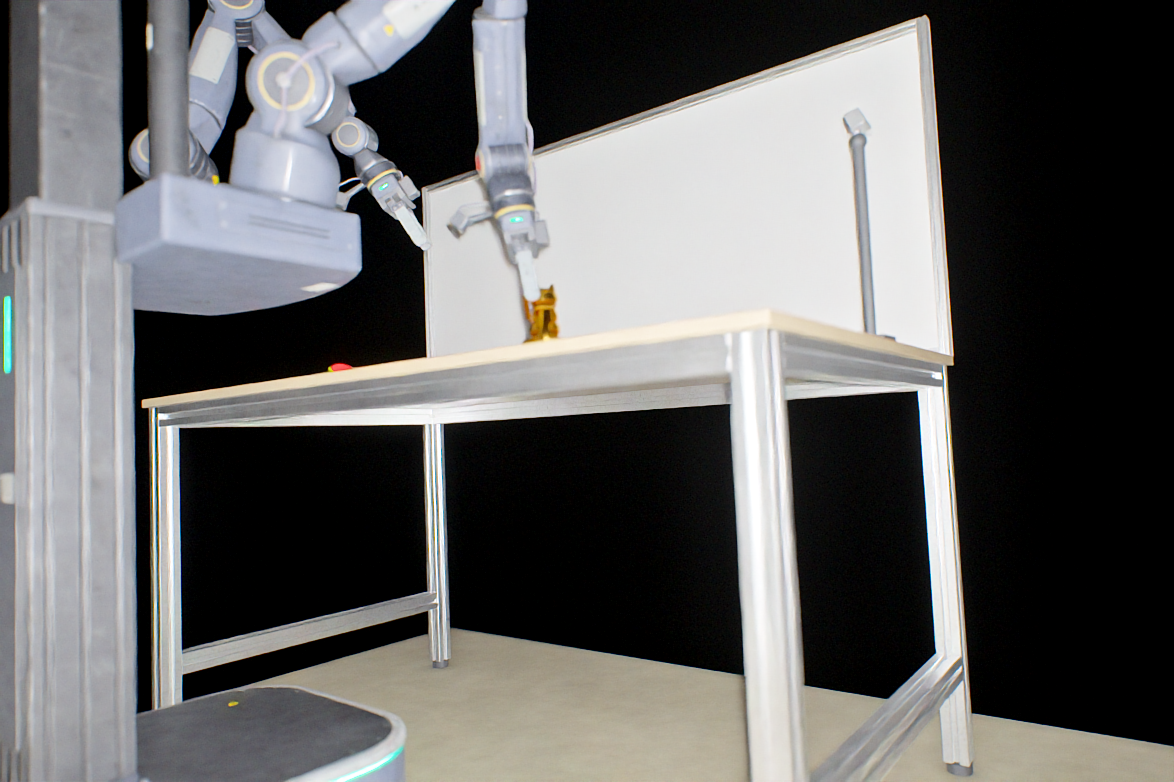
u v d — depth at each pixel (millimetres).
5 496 958
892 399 1897
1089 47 1662
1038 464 1704
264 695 1318
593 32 2490
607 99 2450
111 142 1010
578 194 2110
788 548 874
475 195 2348
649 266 1967
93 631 943
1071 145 1678
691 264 1895
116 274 995
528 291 1176
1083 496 1652
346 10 1025
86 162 986
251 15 1405
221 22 1379
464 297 2367
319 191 1060
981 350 1778
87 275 965
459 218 1218
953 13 1830
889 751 1114
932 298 1561
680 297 1911
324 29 1023
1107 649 1620
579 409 2022
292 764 1020
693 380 1646
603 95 2460
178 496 1752
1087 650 1642
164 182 899
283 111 1012
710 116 1872
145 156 1265
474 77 2823
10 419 951
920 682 1338
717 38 2214
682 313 1907
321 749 1067
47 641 911
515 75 1134
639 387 1795
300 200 1046
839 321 1673
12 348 950
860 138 1267
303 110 1025
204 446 2192
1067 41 1687
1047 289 1700
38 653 899
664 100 2320
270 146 1018
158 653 1705
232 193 958
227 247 949
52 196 955
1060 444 1679
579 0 2529
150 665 2041
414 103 2889
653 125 1969
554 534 2547
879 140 1630
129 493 984
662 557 2291
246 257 987
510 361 1095
